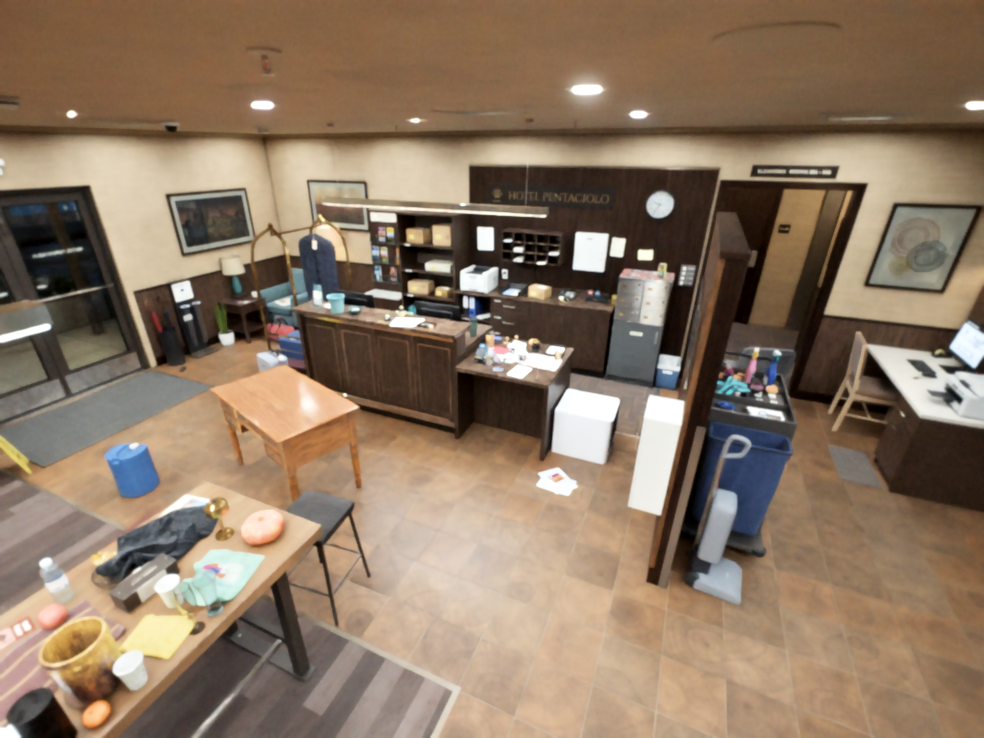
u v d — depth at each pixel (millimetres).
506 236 5813
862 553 3275
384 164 6276
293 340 5577
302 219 7219
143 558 1979
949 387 3776
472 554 3266
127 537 2147
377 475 4057
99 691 1503
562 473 4080
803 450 4397
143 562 2004
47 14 790
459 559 3226
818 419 4903
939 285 4396
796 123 4048
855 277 4647
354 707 2370
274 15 795
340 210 6847
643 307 5174
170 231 5933
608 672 2529
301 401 3657
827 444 4487
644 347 5348
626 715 2337
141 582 1856
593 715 2337
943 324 4508
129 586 1839
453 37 951
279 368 4208
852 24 850
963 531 3465
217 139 6273
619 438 4578
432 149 5918
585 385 5607
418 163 6071
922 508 3687
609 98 2081
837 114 2951
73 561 3209
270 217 7278
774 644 2673
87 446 4444
